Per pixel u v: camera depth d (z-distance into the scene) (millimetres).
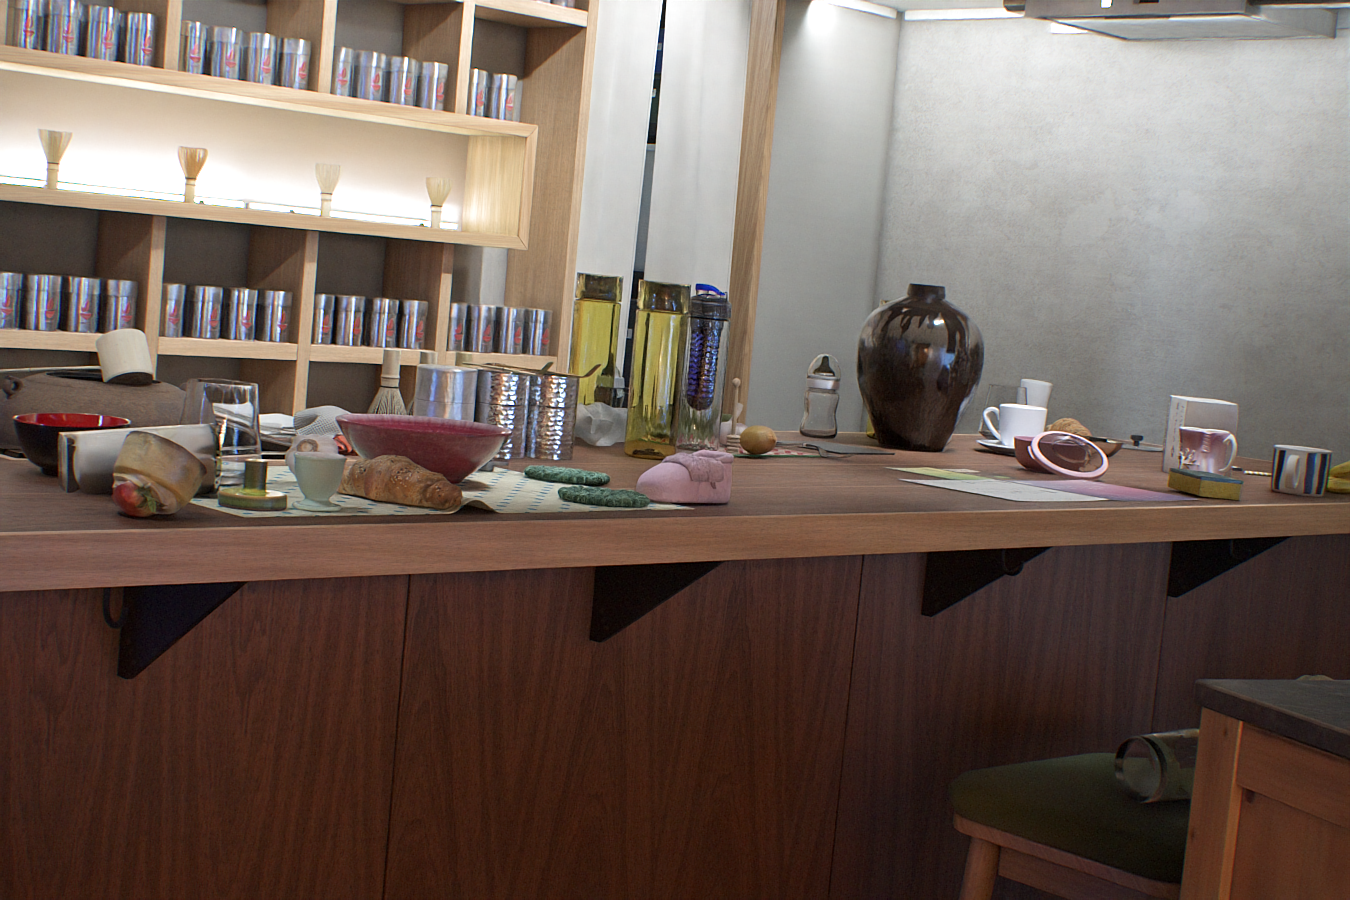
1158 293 5076
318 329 4356
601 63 4947
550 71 4833
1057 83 5286
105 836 2103
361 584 2283
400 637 2330
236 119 4320
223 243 4403
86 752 2076
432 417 2480
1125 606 3335
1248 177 4906
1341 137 4740
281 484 2224
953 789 2390
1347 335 4728
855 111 5563
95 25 3930
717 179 5272
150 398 2464
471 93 4558
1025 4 4857
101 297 4090
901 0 5412
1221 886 1813
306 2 4300
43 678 2033
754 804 2778
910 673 2973
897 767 2981
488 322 4659
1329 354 4759
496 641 2428
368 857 2339
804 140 5441
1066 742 3268
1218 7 4500
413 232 4418
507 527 2093
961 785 2385
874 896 2982
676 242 5187
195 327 4166
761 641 2746
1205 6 4523
